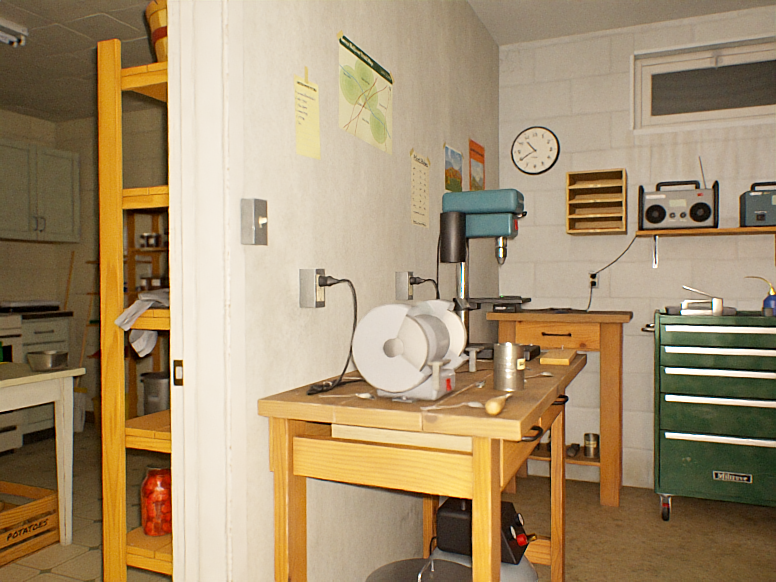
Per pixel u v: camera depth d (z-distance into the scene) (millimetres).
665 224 3130
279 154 1560
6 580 2368
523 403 1380
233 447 1377
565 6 3135
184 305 1388
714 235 3216
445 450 1366
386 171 2169
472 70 3154
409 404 1373
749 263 3186
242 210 1393
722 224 3231
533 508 3100
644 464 3397
